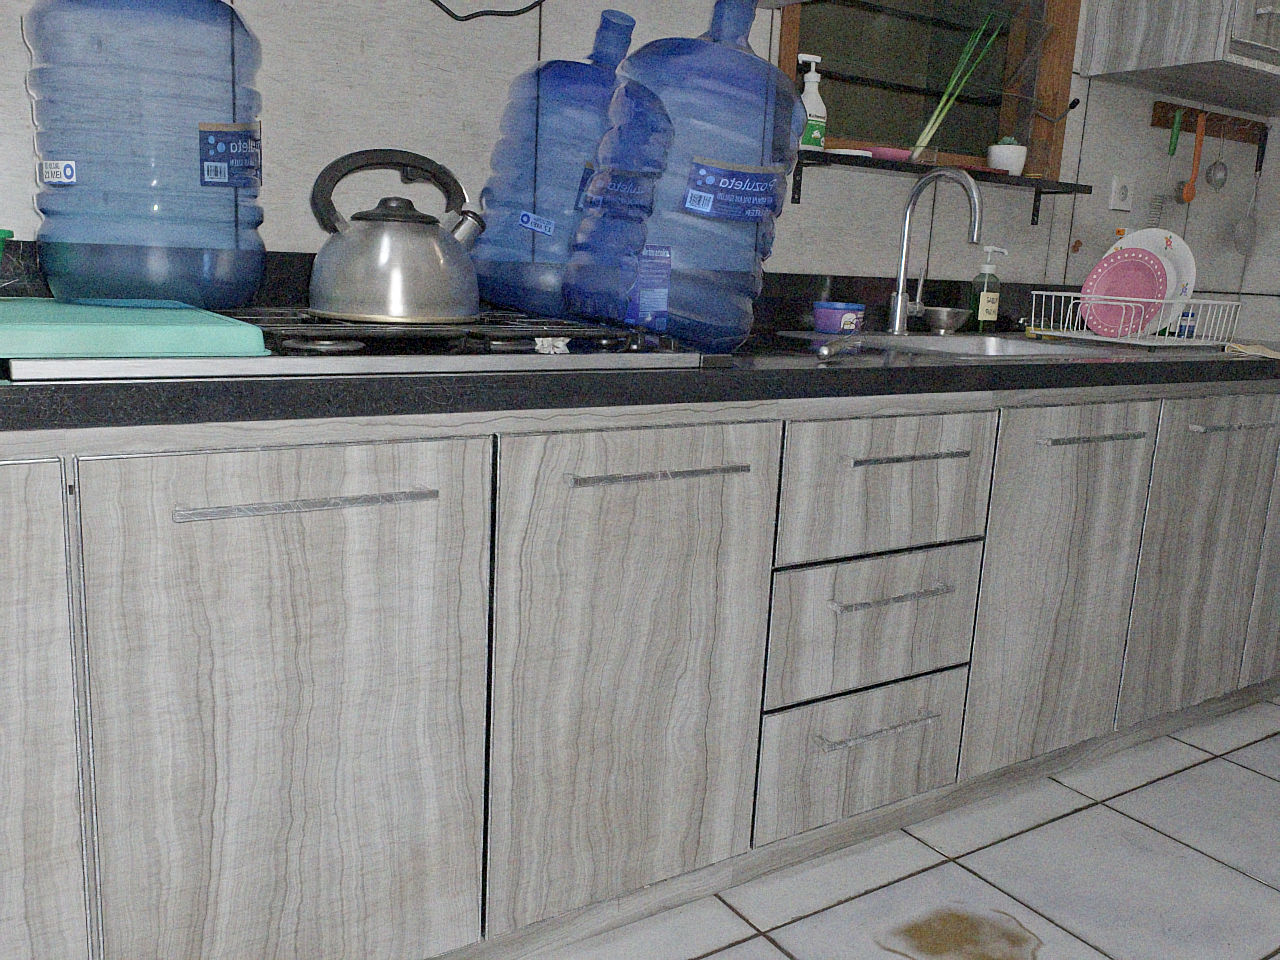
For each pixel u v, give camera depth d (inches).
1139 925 63.51
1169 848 72.29
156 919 44.56
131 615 41.69
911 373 61.62
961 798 76.17
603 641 54.35
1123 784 81.10
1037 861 69.85
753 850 65.56
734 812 61.82
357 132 66.61
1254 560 89.45
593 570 53.17
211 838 45.17
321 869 48.23
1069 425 72.04
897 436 63.16
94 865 42.87
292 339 56.25
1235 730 91.92
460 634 49.78
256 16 62.22
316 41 64.27
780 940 60.39
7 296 57.41
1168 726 90.12
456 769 51.08
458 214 57.64
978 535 69.03
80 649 41.62
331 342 53.93
